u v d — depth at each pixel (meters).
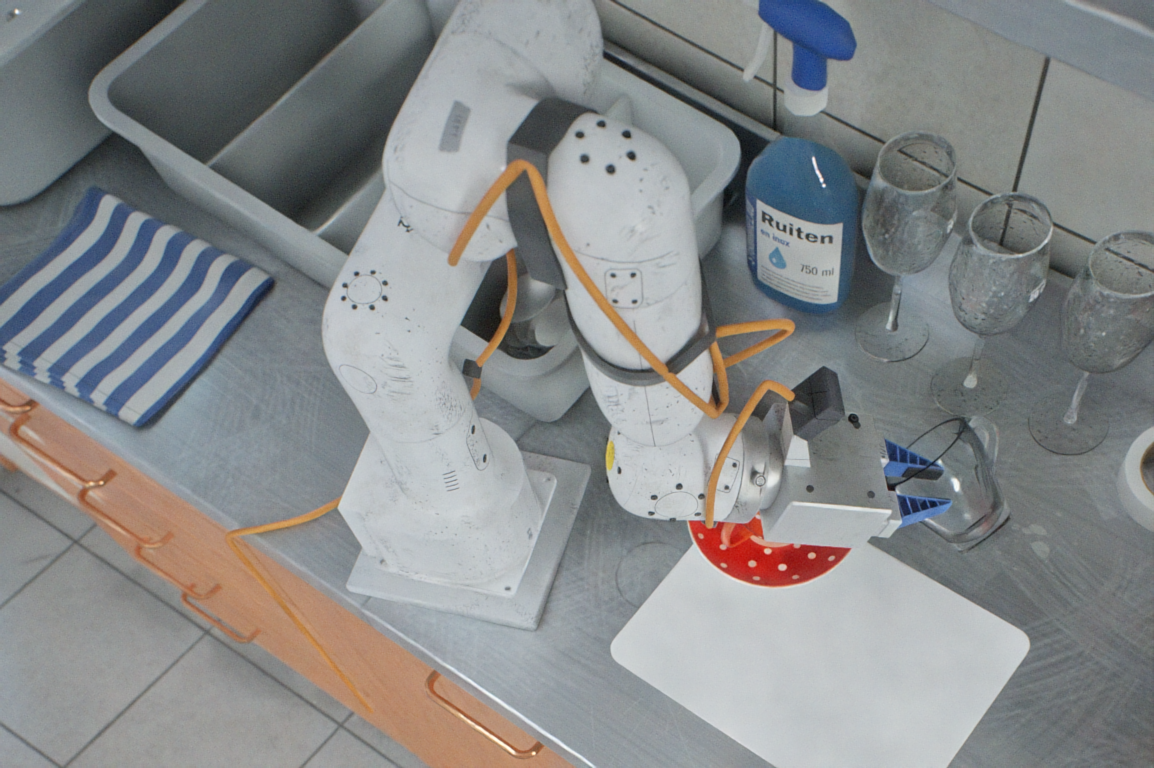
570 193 0.612
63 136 1.213
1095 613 1.012
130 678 2.035
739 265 1.177
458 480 0.938
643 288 0.649
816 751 0.968
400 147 0.628
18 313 1.166
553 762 1.187
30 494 2.185
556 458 1.084
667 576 1.039
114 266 1.189
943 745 0.966
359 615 1.069
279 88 1.275
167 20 1.177
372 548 1.035
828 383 0.801
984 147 1.030
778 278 1.123
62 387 1.137
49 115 1.191
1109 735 0.968
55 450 1.531
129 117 1.171
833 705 0.984
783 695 0.990
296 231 1.078
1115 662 0.993
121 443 1.118
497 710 1.030
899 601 1.020
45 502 2.178
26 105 1.168
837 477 0.869
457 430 0.896
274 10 1.240
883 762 0.962
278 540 1.072
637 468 0.813
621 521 1.068
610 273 0.638
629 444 0.815
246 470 1.103
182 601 1.767
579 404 1.120
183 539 1.495
